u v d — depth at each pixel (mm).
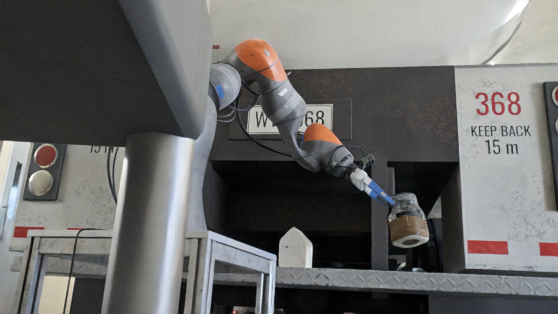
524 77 2124
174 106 157
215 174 2367
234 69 1652
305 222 2466
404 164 2142
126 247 169
